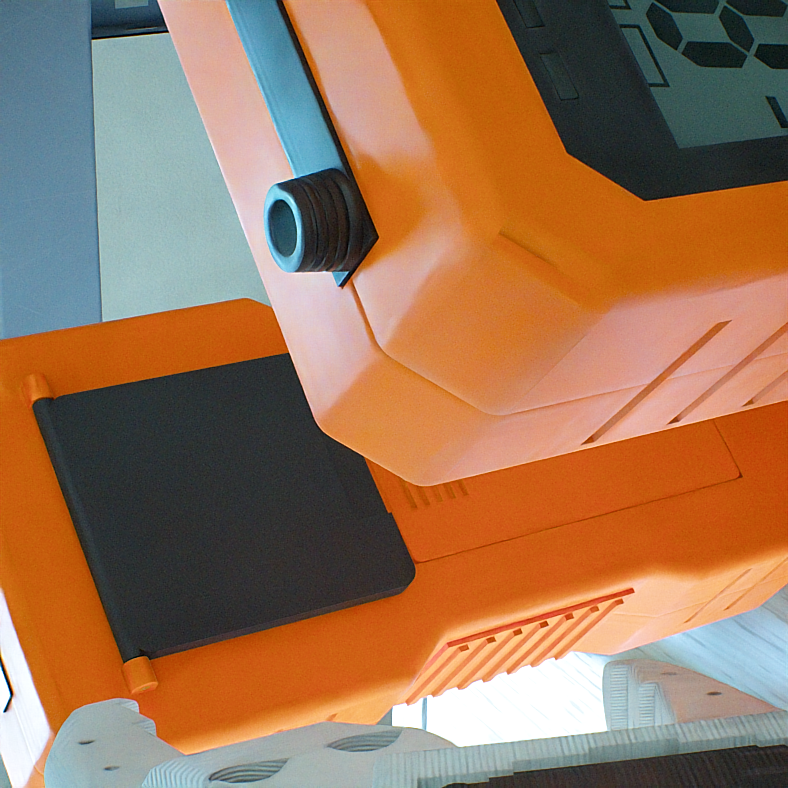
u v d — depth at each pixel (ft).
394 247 0.412
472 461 0.463
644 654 1.210
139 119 4.075
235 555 0.822
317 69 0.429
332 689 0.815
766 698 1.099
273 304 0.476
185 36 0.496
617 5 0.441
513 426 0.446
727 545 0.940
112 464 0.823
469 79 0.393
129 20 3.933
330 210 0.417
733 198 0.408
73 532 0.810
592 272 0.382
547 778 0.308
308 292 0.456
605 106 0.412
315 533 0.843
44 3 1.283
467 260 0.388
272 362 0.885
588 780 0.305
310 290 0.455
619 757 0.320
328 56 0.423
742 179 0.419
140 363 0.870
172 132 4.131
